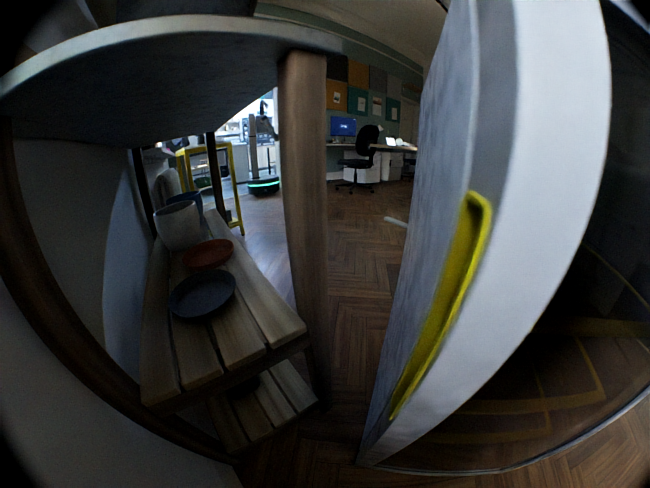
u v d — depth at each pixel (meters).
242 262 0.485
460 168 0.096
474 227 0.083
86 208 0.220
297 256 0.270
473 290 0.067
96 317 0.195
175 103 0.228
